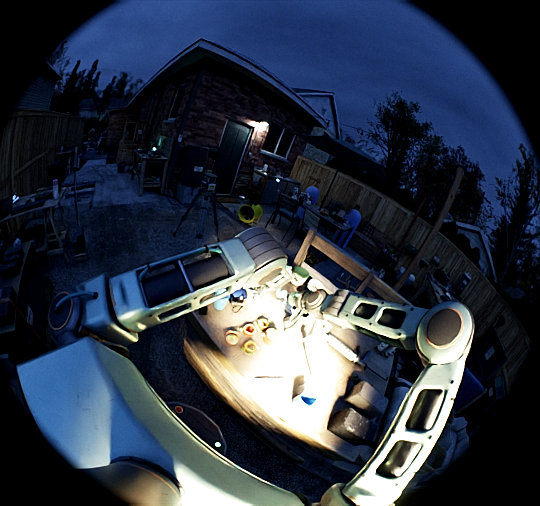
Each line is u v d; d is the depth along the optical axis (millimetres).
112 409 72
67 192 2387
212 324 760
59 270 1116
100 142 6936
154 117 3971
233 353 671
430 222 4109
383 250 3228
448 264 3263
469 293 2710
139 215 2628
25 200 619
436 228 1469
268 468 559
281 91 3427
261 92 3468
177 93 3042
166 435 83
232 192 5104
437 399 82
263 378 604
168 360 1110
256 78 2945
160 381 936
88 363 92
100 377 90
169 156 3195
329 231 5444
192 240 2589
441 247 3391
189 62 2286
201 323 742
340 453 327
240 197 5066
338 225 3321
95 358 102
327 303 411
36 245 836
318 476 474
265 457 646
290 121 4740
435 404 78
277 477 487
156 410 107
